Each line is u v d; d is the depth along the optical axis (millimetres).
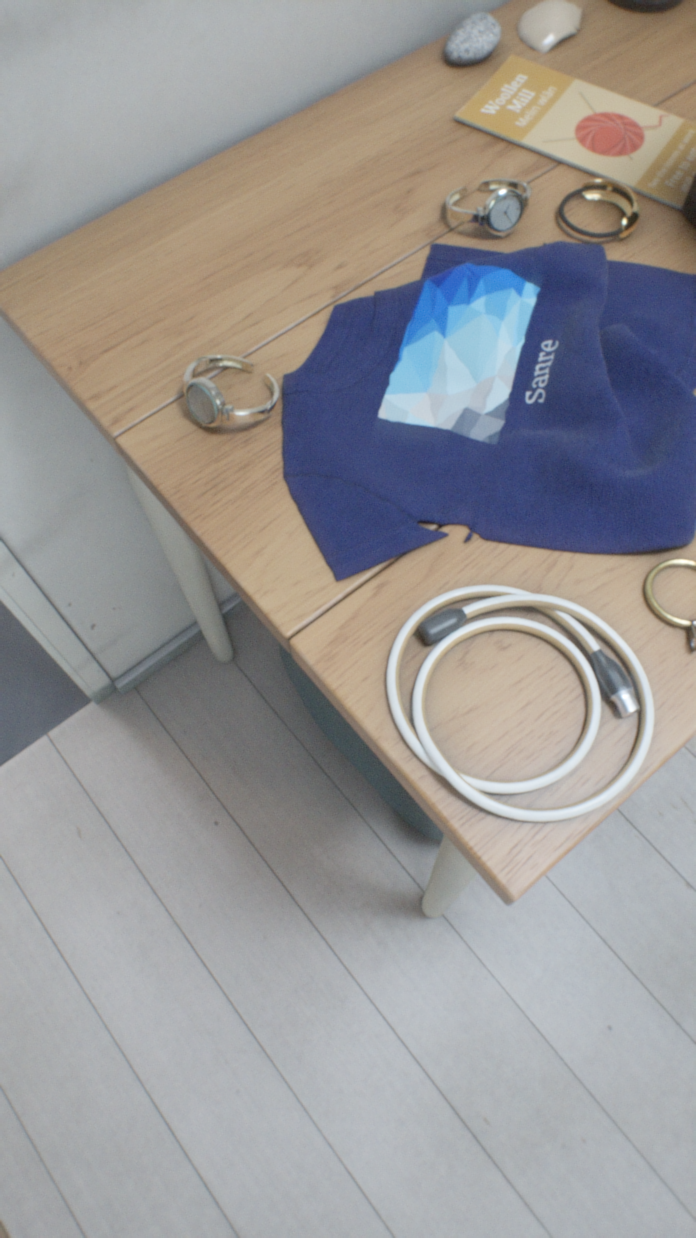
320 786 1202
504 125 684
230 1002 1083
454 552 516
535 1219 972
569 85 705
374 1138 1012
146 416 568
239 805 1192
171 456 551
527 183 662
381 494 526
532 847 438
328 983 1089
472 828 443
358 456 545
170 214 652
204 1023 1071
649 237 630
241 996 1084
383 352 582
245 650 1296
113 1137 1018
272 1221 977
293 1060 1051
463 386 565
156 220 650
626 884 1134
